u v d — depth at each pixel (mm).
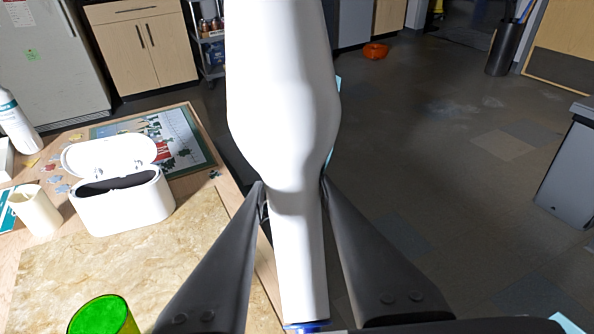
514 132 2406
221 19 3044
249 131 202
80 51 2559
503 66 3091
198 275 126
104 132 1246
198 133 1204
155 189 818
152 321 655
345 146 2394
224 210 889
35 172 1084
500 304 1403
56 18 2386
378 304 103
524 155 2189
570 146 1580
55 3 2296
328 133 207
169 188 884
